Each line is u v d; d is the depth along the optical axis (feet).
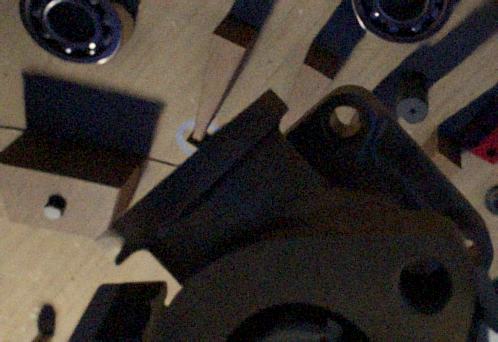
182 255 0.384
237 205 0.386
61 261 1.787
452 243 0.345
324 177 0.482
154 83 1.436
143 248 0.390
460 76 1.360
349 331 0.374
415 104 1.258
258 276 0.354
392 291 0.350
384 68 1.365
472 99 1.390
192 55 1.386
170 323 0.361
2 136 1.554
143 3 1.325
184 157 1.550
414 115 1.273
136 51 1.392
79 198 1.465
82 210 1.485
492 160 1.451
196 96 1.447
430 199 0.550
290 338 0.360
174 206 0.360
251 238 0.361
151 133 1.516
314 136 0.531
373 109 0.530
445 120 1.427
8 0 1.347
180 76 1.420
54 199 1.472
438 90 1.385
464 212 0.548
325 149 0.529
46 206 1.462
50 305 1.894
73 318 1.920
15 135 1.549
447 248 0.345
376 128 0.534
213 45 1.237
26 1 1.278
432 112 1.418
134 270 1.788
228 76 1.275
